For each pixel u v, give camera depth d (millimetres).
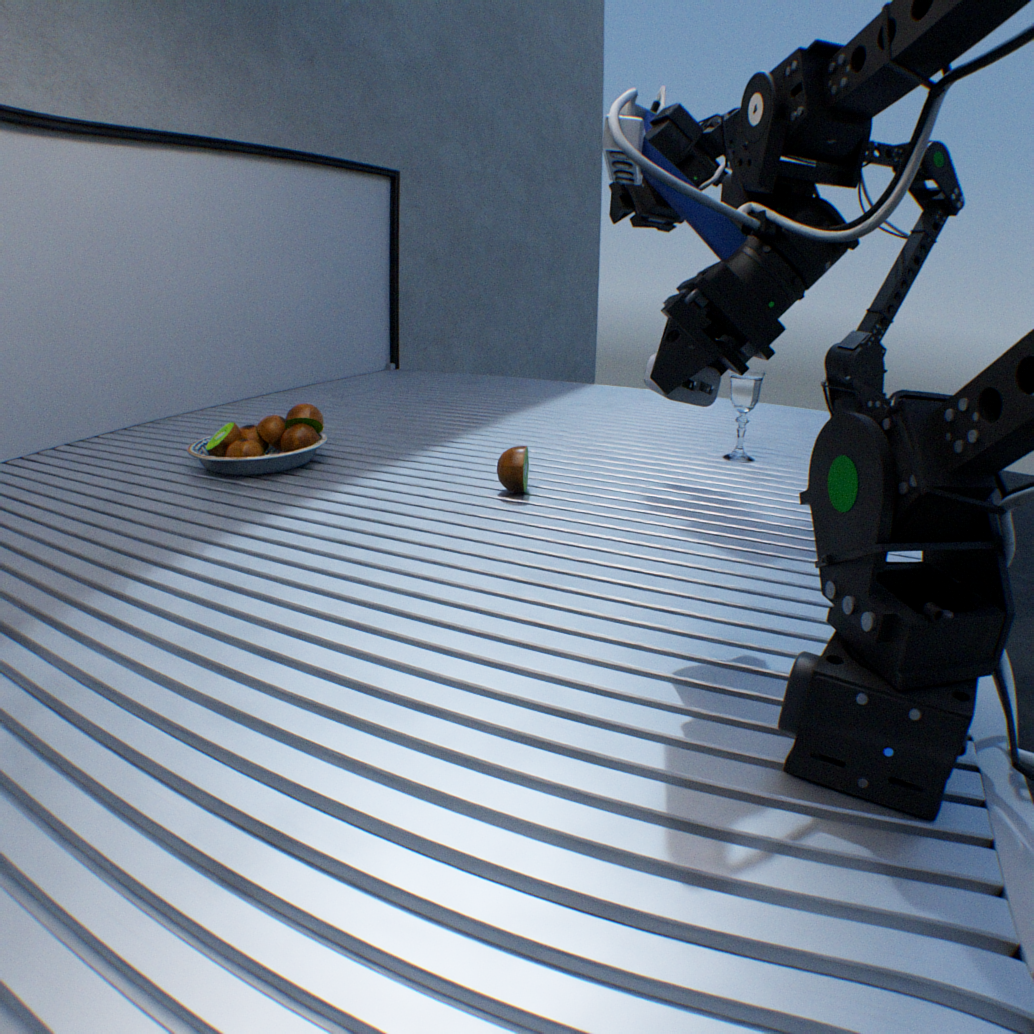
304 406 945
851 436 327
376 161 2055
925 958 221
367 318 1814
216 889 259
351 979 223
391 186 1775
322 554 636
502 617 528
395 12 1932
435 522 717
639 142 404
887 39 281
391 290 1875
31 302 948
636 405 1438
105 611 498
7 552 602
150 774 342
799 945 236
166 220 1163
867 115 348
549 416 1288
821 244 412
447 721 392
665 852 294
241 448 881
